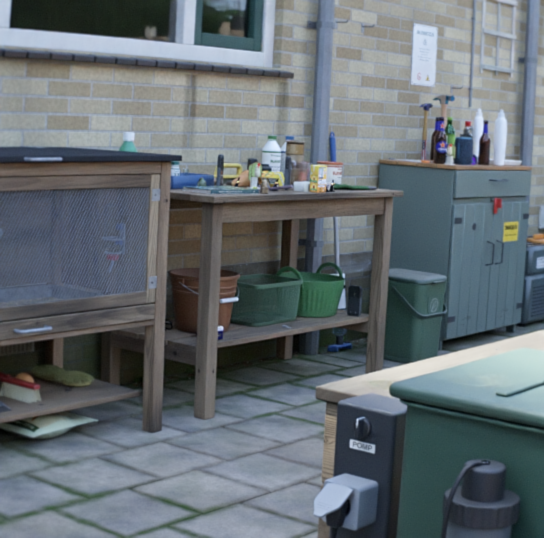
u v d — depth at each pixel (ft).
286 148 16.221
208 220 13.891
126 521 10.425
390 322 18.160
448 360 8.978
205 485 11.623
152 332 13.282
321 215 15.533
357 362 18.021
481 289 19.887
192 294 14.817
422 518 5.698
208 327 14.009
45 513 10.465
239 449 12.970
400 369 8.572
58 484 11.325
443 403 5.532
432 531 5.666
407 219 19.457
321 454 12.934
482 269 19.834
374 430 6.504
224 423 14.039
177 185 14.597
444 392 5.554
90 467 11.968
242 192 14.374
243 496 11.343
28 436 12.578
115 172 12.507
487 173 19.607
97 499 10.974
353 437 6.595
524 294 21.736
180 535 10.154
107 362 15.116
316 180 15.323
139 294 13.011
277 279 16.508
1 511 10.408
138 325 13.090
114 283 13.752
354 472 6.605
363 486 6.423
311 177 15.371
